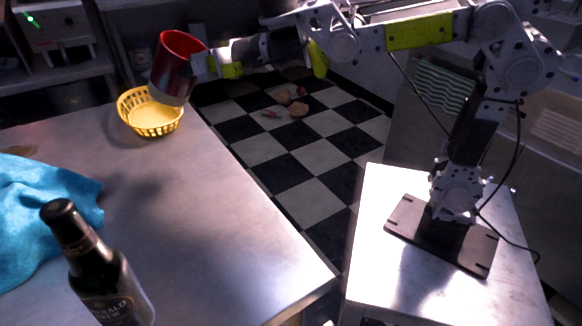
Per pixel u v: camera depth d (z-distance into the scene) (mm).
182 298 472
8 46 2042
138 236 558
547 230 1273
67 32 1724
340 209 1817
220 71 488
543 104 1150
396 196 770
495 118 474
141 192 640
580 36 1363
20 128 811
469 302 569
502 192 783
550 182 1202
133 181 664
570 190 1155
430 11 427
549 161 1179
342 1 484
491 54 416
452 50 1363
